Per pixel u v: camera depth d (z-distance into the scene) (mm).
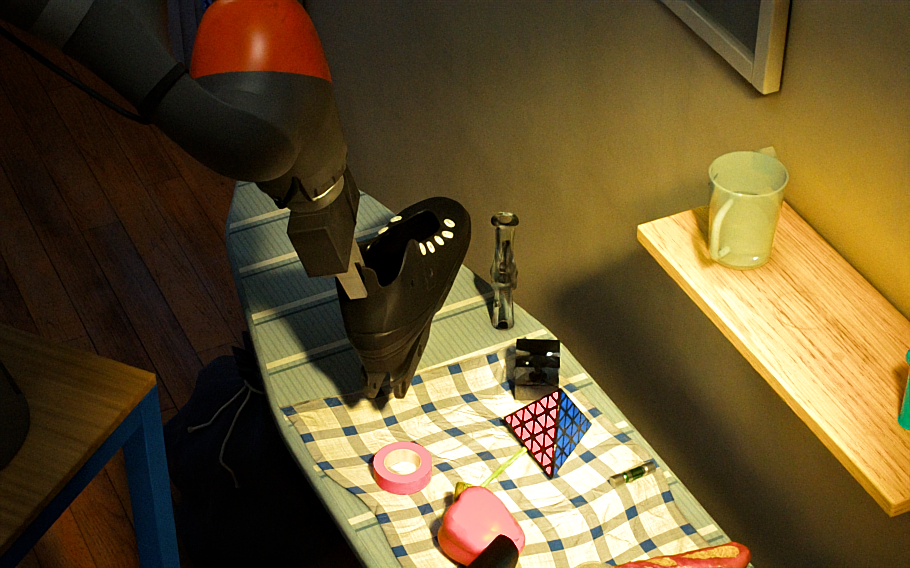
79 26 1743
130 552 3257
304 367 2274
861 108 1743
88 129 4248
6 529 2135
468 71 2573
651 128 2132
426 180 2837
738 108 1945
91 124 4263
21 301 3780
